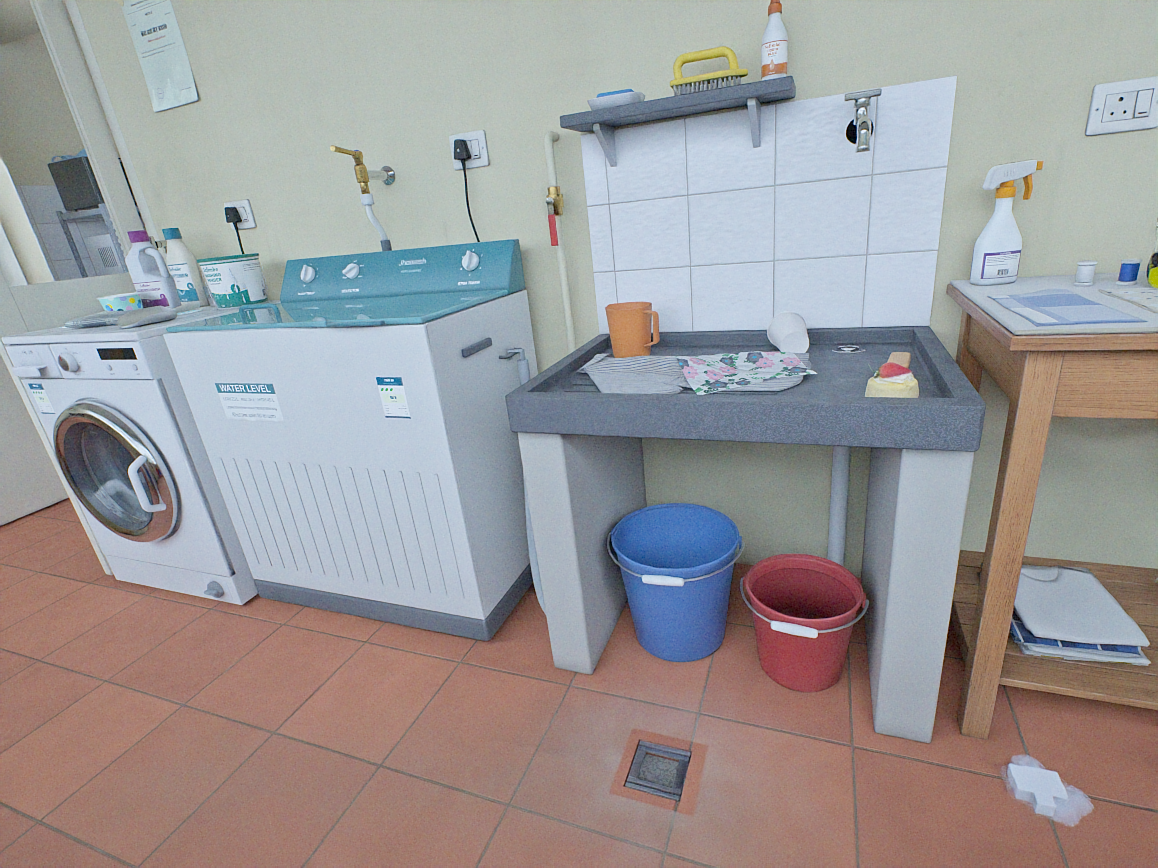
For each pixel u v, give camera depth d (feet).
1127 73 3.460
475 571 4.555
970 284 3.910
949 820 3.211
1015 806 3.246
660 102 4.009
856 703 3.994
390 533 4.719
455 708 4.308
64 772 4.119
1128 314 2.760
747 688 4.210
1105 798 3.238
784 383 3.608
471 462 4.441
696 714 4.042
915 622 3.374
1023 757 3.510
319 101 5.382
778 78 3.722
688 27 4.150
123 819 3.725
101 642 5.489
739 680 4.287
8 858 3.555
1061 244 3.868
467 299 4.462
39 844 3.622
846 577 4.220
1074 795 3.226
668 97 3.983
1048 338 2.663
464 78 4.839
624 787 3.587
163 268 6.306
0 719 4.673
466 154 4.971
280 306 5.464
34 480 8.539
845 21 3.830
